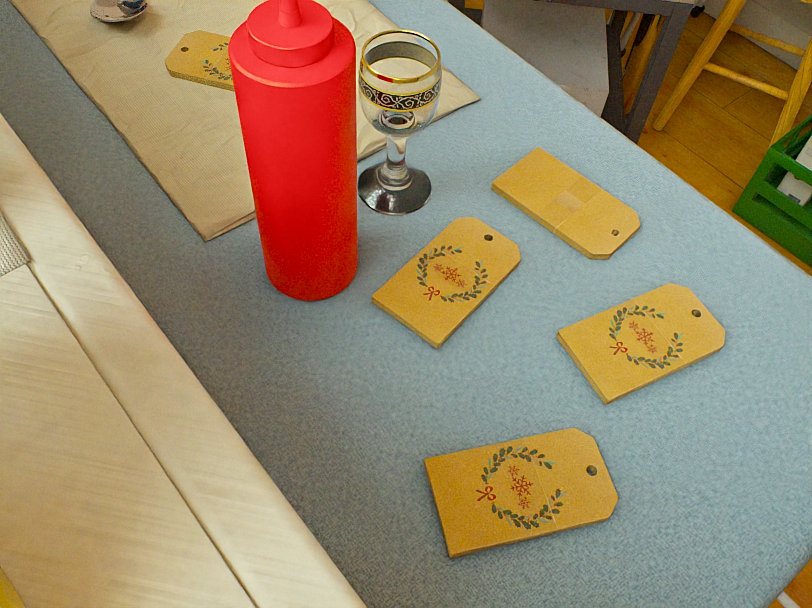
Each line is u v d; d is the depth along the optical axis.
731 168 1.809
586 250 0.469
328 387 0.411
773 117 1.921
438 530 0.370
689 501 0.385
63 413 0.228
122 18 0.571
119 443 0.223
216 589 0.202
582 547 0.369
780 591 0.371
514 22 1.560
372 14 0.596
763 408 0.418
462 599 0.352
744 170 1.807
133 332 0.245
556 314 0.447
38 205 0.273
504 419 0.406
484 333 0.436
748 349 0.440
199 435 0.226
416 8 0.609
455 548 0.359
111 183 0.486
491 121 0.538
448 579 0.357
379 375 0.417
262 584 0.203
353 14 0.594
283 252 0.407
